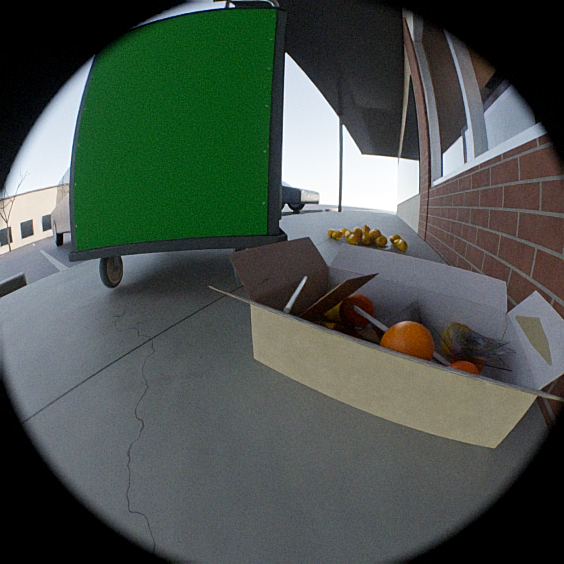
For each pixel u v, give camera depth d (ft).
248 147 1.580
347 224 8.687
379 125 18.005
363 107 14.326
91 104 1.049
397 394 0.748
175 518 0.354
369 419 0.821
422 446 0.631
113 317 1.521
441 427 0.642
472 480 0.388
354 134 22.626
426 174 5.544
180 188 1.612
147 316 1.596
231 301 1.925
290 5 3.502
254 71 1.302
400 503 0.418
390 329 0.808
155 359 1.135
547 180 0.594
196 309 1.761
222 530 0.354
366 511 0.420
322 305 1.128
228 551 0.281
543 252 0.761
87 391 0.762
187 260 3.201
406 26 2.987
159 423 0.735
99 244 1.622
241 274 1.143
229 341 1.378
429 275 1.341
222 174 1.631
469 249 2.350
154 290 2.100
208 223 1.753
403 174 16.685
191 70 1.194
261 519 0.414
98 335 1.251
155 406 0.819
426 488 0.443
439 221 4.201
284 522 0.407
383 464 0.596
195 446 0.668
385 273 1.479
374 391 0.811
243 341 1.386
